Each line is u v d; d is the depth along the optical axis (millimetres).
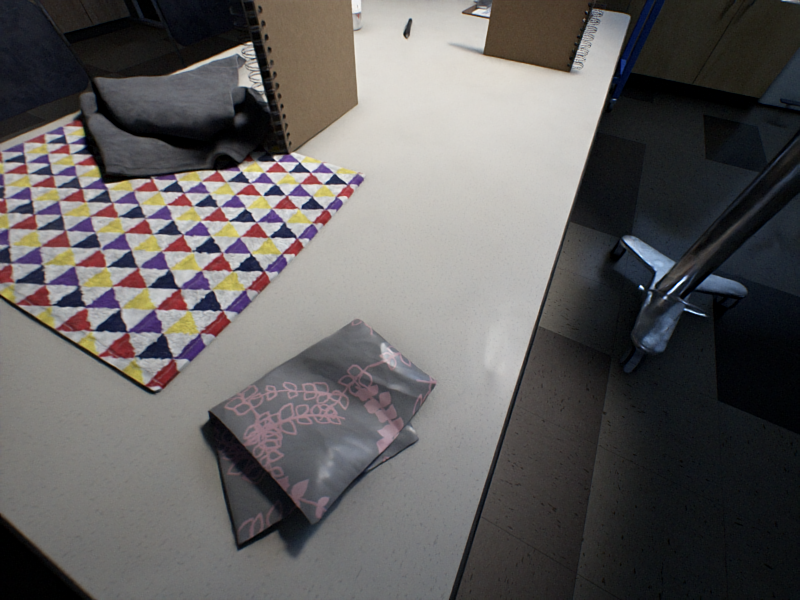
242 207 420
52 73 906
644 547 822
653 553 816
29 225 389
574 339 1175
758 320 1248
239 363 297
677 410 1032
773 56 2078
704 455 955
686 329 1215
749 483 915
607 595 766
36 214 401
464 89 663
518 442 962
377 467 250
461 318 333
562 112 614
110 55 2606
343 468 229
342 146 521
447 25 911
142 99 484
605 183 1756
